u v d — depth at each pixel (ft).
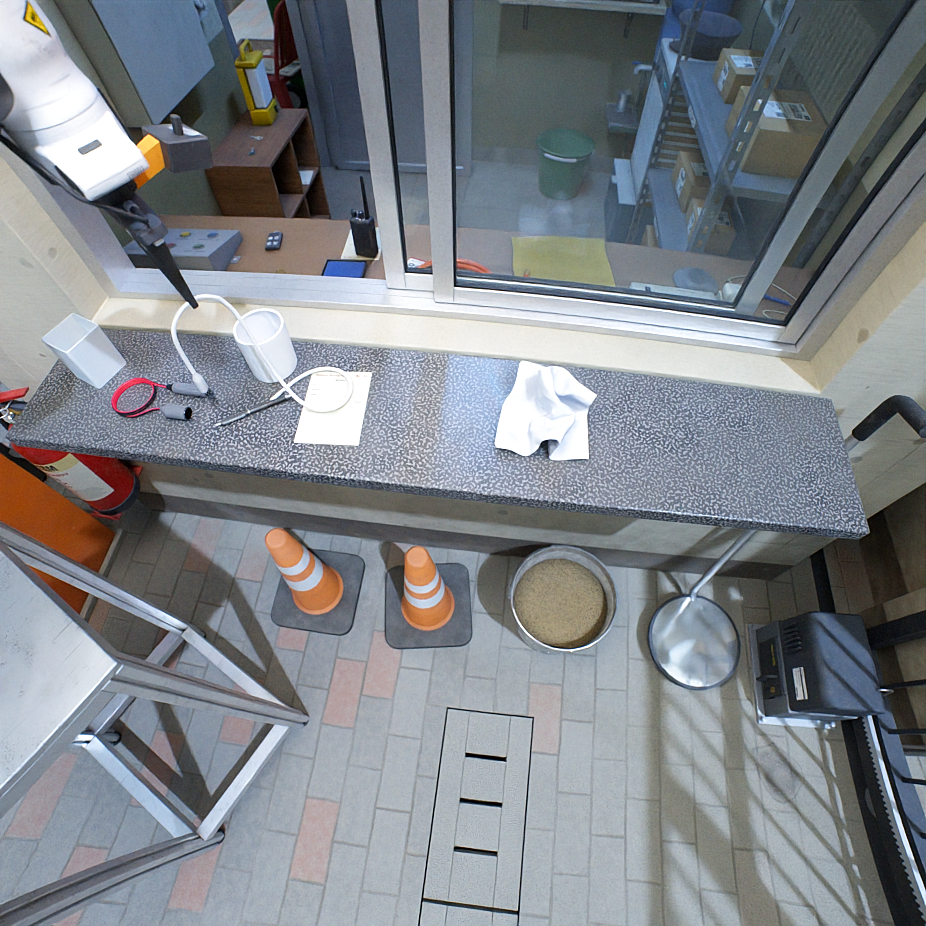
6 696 1.975
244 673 4.640
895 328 2.431
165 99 4.414
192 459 2.667
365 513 5.217
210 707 2.966
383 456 2.686
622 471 2.657
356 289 3.199
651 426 2.803
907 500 5.159
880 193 2.172
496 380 2.948
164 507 5.857
